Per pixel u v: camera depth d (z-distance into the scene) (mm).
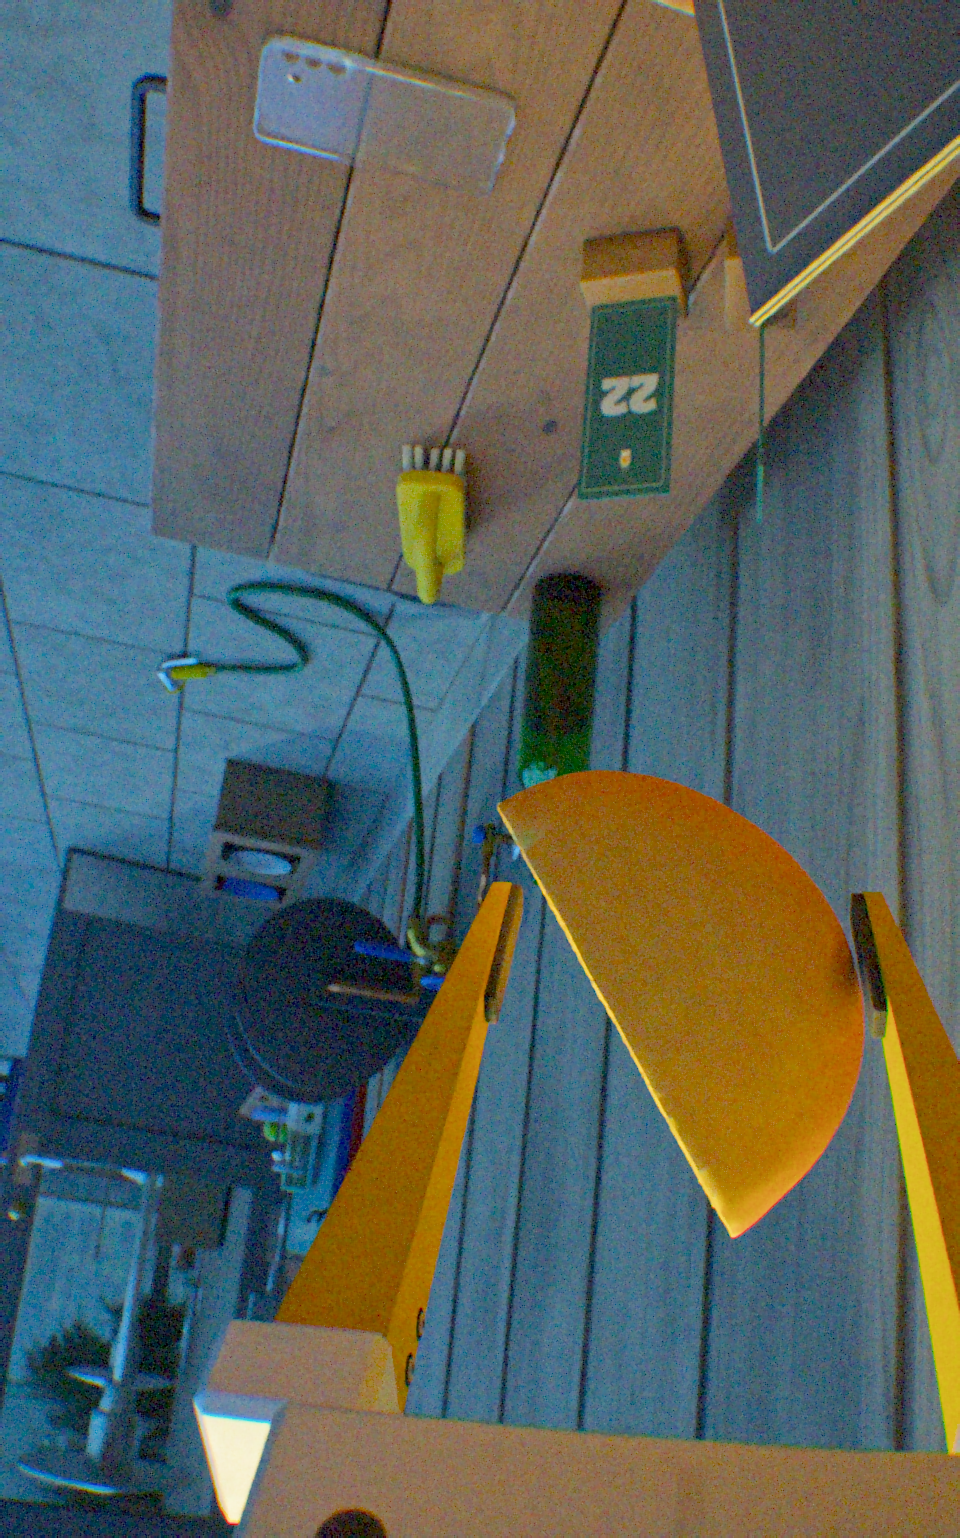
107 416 2031
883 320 1041
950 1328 132
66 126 1483
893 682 927
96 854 4407
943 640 880
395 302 953
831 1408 836
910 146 126
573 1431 106
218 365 1044
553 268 903
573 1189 1448
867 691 964
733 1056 192
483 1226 1799
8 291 1770
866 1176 842
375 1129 162
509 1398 1535
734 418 1036
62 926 4264
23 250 1689
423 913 2683
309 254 915
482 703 2454
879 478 1002
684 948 196
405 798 3207
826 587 1080
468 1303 1803
